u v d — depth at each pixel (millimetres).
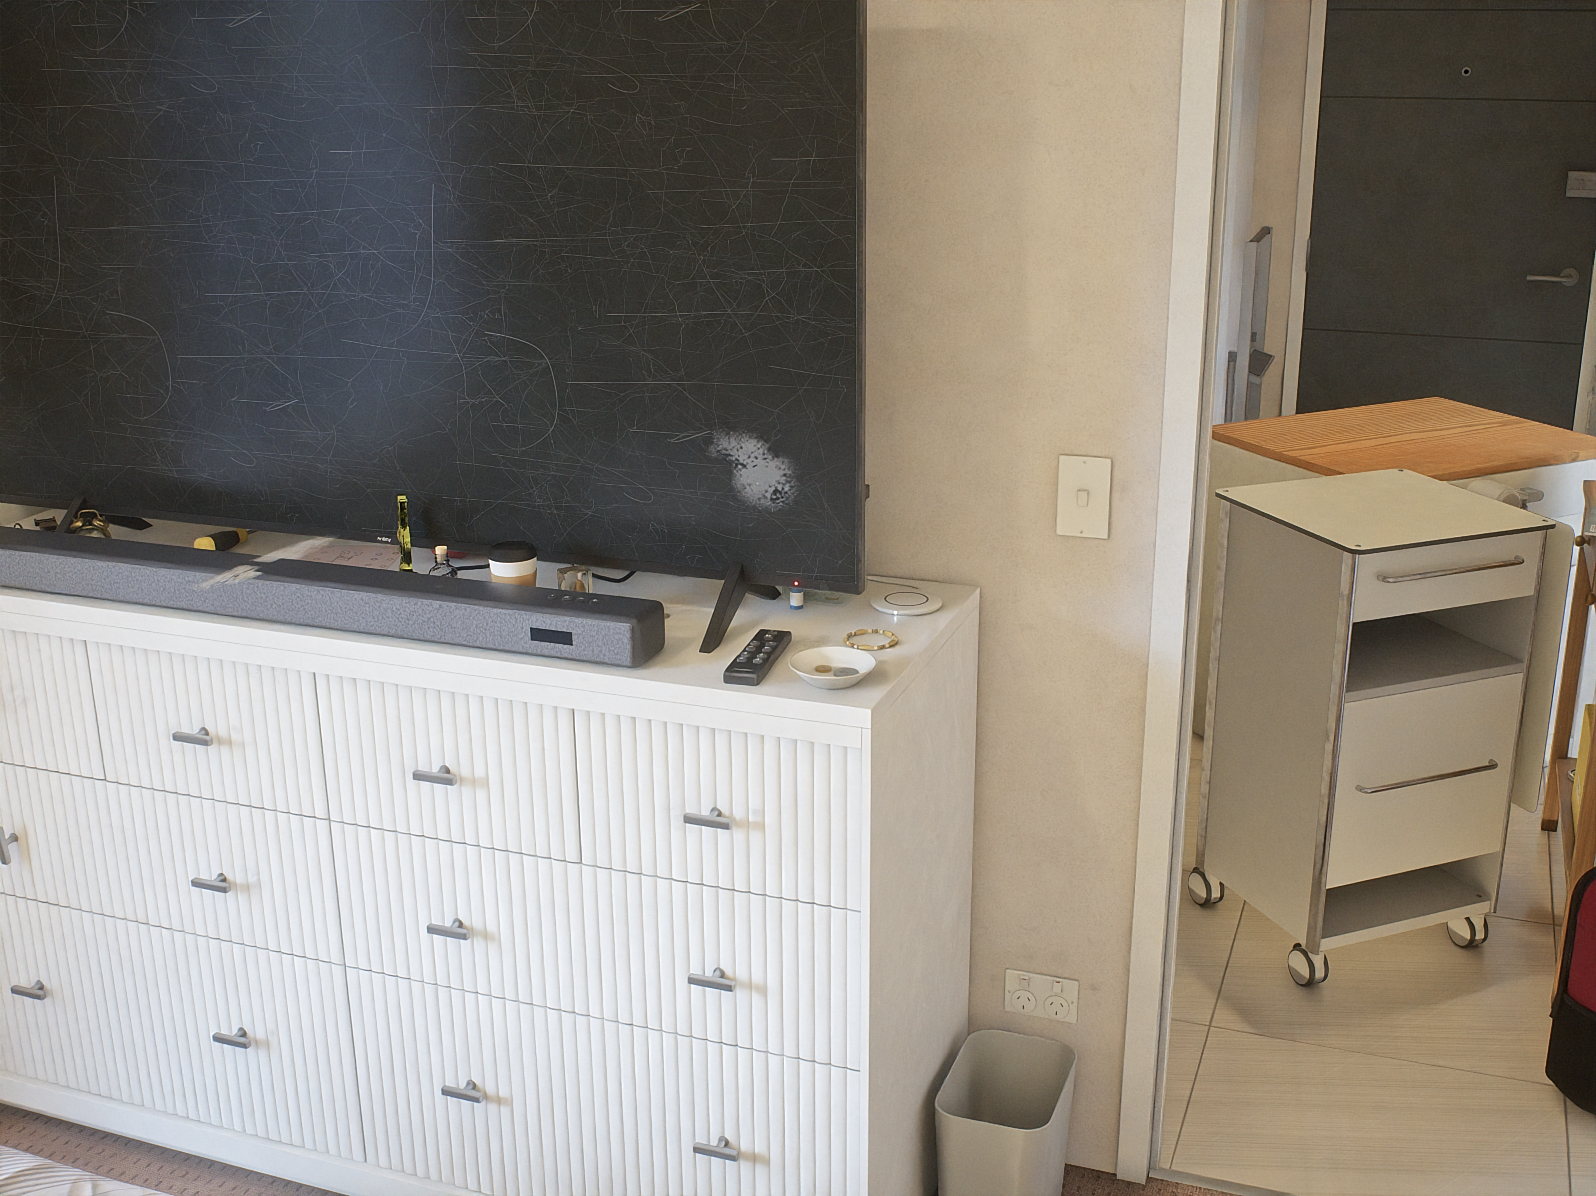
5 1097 2879
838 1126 2312
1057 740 2594
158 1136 2772
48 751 2617
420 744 2363
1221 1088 3002
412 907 2456
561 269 2317
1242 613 3343
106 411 2658
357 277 2431
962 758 2546
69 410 2684
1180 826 2596
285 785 2473
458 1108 2542
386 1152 2621
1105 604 2504
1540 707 3343
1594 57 4966
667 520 2375
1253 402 5513
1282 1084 3010
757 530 2332
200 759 2513
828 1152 2331
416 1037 2531
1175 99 2264
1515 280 5220
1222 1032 3168
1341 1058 3082
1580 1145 2831
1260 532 3257
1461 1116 2913
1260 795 3360
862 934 2193
